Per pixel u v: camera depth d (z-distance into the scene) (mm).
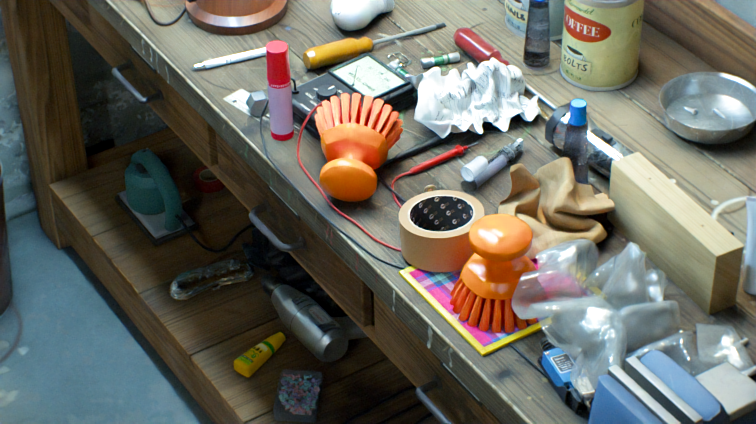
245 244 3172
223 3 2449
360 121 2153
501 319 1975
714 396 1691
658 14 2436
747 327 1976
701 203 2150
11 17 3156
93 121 3520
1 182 3162
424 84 2272
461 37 2400
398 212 2148
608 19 2269
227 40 2454
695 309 2001
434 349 2005
